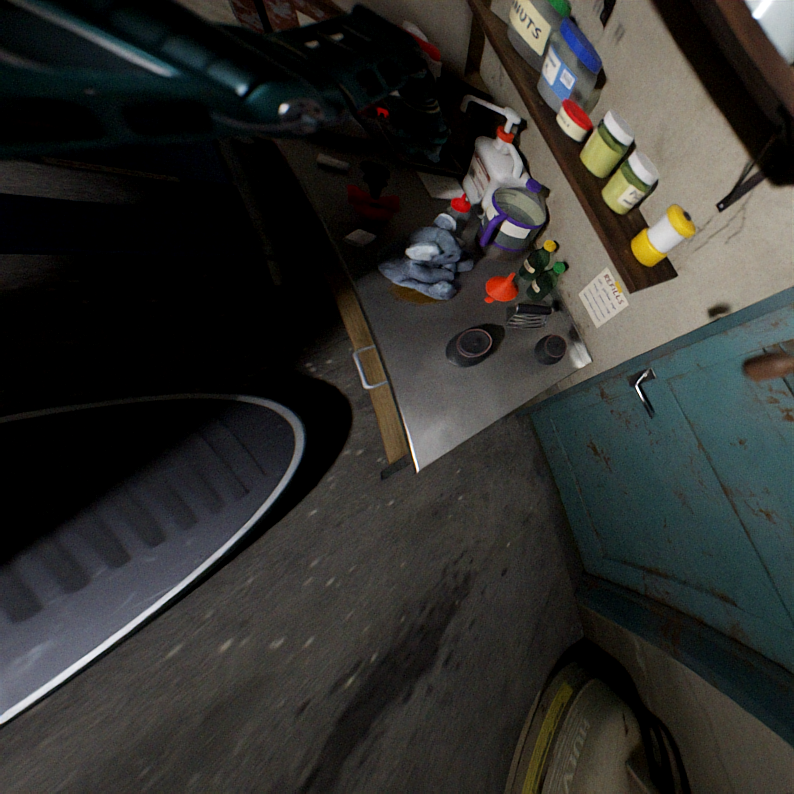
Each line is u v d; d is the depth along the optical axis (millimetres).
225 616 825
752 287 521
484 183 823
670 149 575
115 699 762
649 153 609
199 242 902
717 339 653
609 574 1151
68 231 823
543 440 1353
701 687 821
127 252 843
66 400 851
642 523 986
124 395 879
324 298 1147
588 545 1227
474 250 831
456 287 736
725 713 781
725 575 779
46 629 641
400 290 649
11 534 656
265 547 873
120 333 919
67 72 260
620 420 965
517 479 1256
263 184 1047
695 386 734
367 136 776
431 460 548
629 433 947
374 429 1054
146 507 702
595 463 1115
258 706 817
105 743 750
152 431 736
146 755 762
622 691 1077
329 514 937
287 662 844
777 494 650
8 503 664
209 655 807
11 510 662
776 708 695
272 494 766
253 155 879
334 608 894
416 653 946
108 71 271
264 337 1023
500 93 921
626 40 596
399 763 895
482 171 816
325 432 993
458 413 605
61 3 292
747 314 537
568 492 1274
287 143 679
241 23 865
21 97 250
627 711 917
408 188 796
